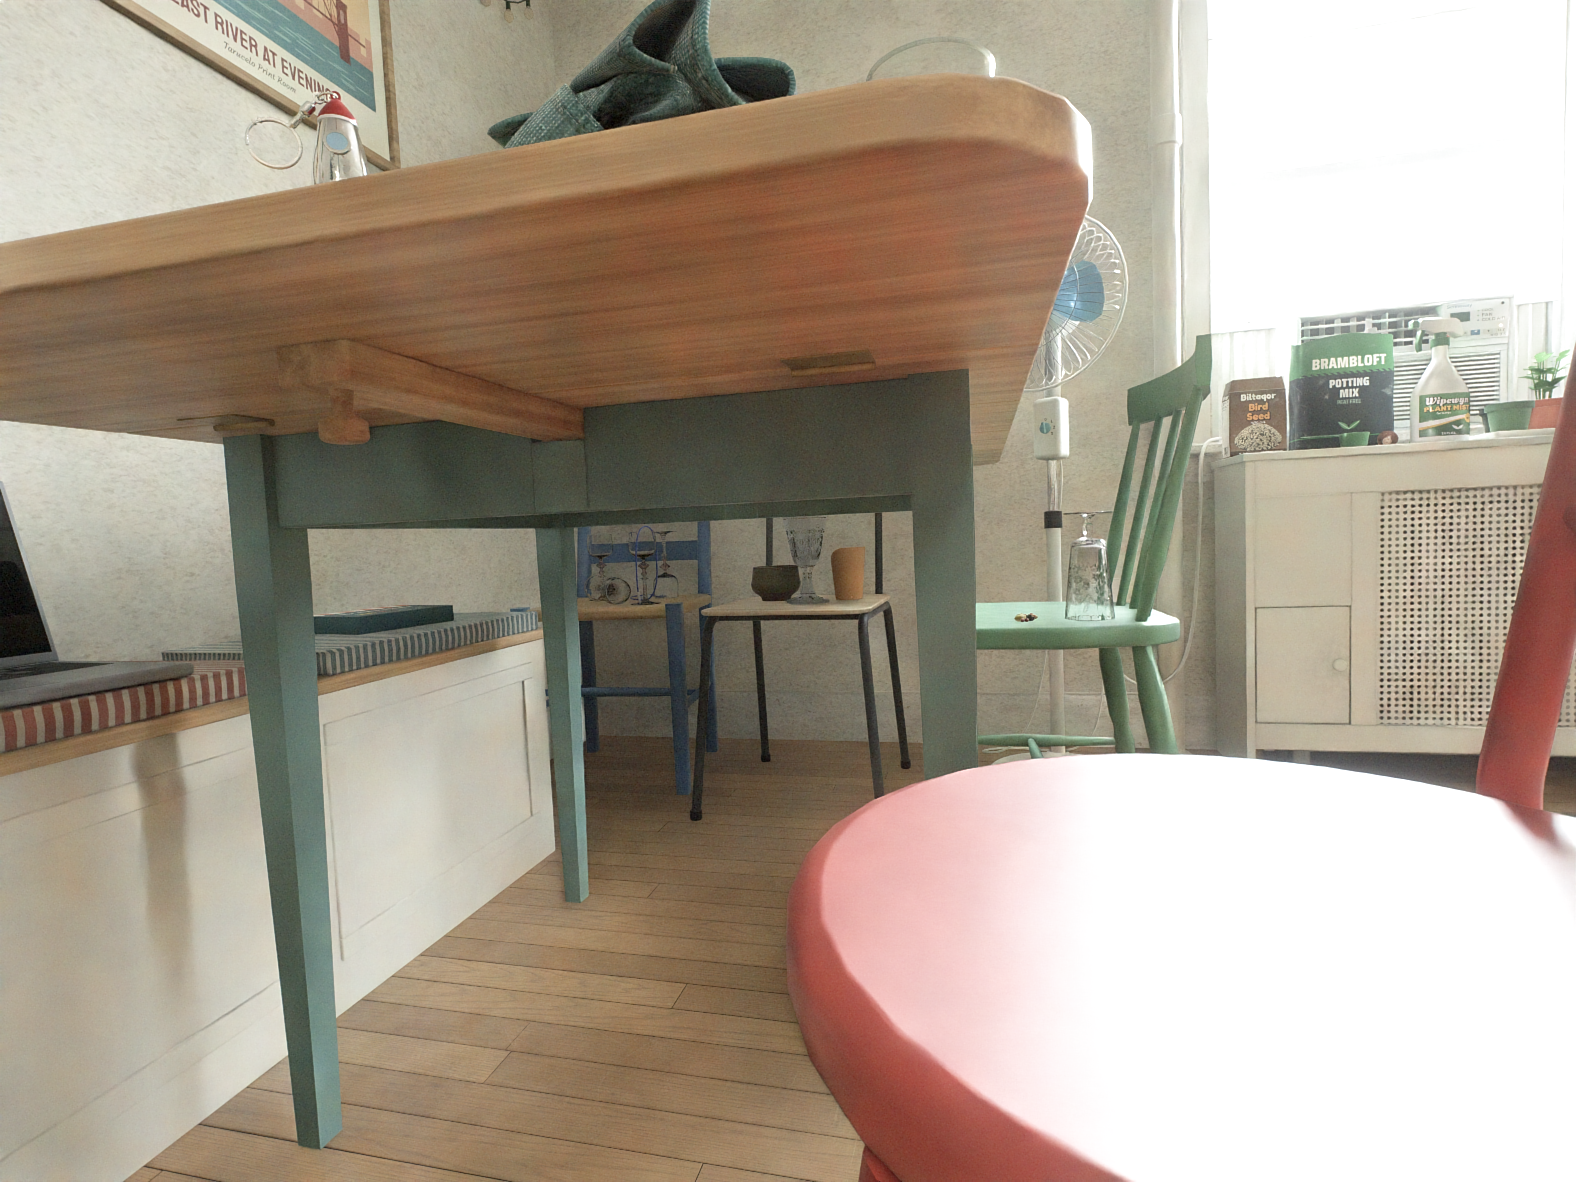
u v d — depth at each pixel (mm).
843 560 1774
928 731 607
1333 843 370
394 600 1646
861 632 1580
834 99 241
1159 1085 215
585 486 676
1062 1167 186
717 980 1069
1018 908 319
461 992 1066
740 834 1591
